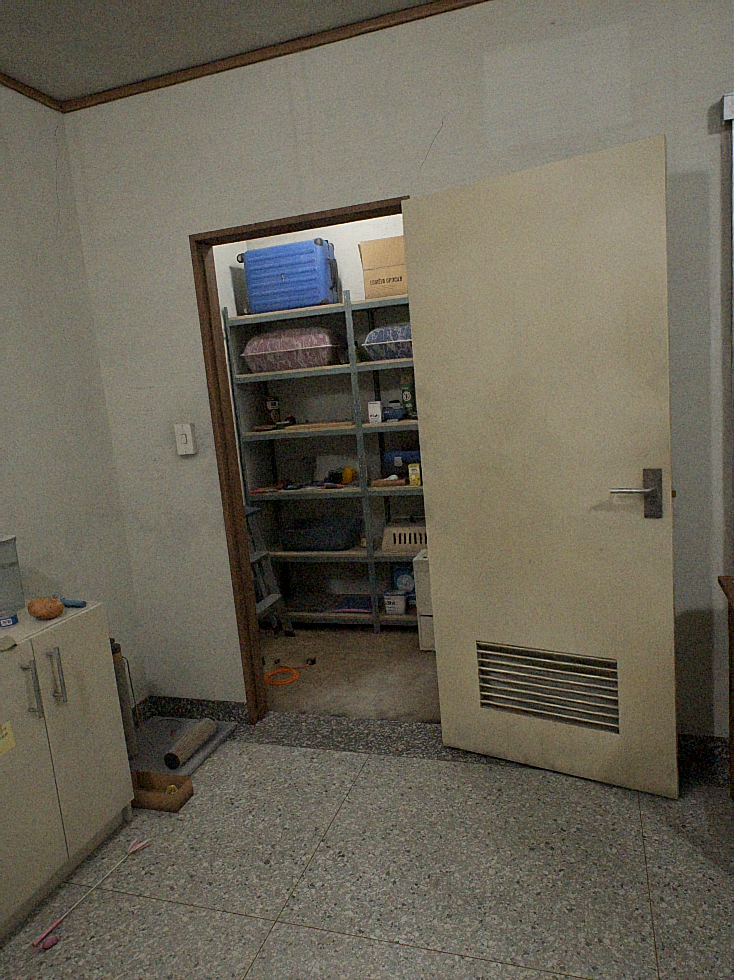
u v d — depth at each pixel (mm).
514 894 1842
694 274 2110
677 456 2216
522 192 2070
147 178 2627
